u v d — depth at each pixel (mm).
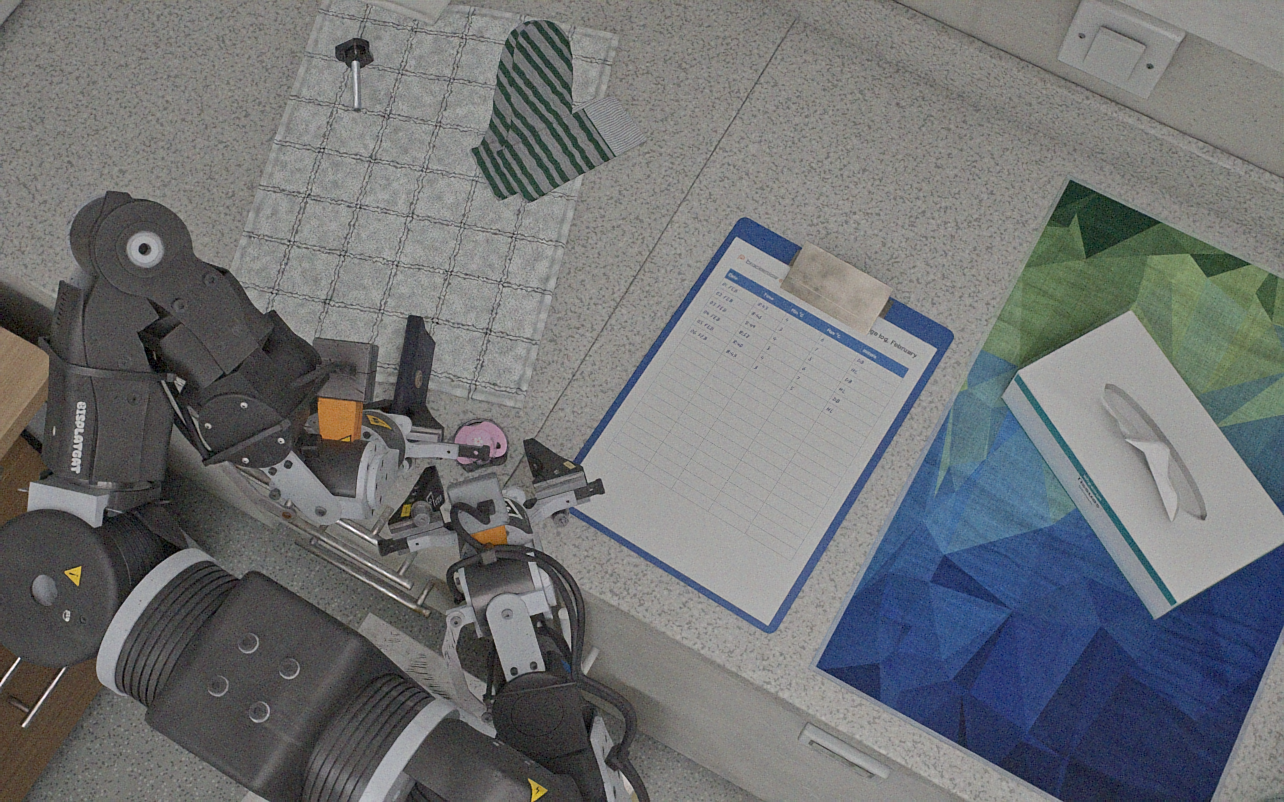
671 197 1341
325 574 2150
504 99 1368
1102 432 1196
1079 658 1194
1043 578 1217
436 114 1365
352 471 1000
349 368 988
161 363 977
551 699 1010
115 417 902
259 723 847
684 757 2061
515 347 1283
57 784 2043
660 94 1379
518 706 1008
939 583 1215
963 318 1300
